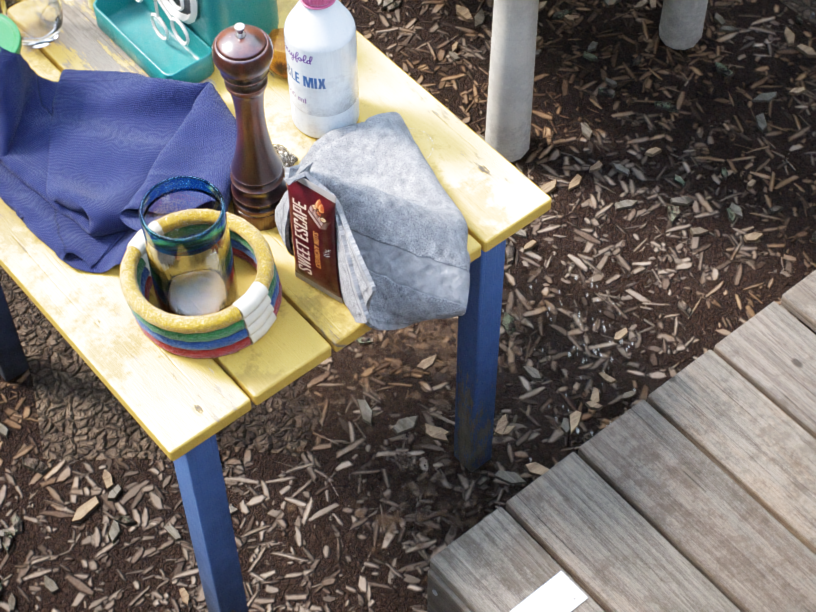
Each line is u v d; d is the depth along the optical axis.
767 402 1.835
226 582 1.816
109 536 2.032
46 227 1.637
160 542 2.028
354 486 2.075
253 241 1.554
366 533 2.034
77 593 1.988
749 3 2.598
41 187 1.665
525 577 1.707
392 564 2.009
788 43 2.538
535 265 2.286
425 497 2.065
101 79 1.771
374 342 2.208
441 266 1.569
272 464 2.095
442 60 2.526
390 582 1.994
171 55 1.795
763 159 2.401
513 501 1.761
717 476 1.778
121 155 1.690
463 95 2.482
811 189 2.366
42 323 2.229
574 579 1.721
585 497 1.763
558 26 2.570
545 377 2.173
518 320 2.229
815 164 2.395
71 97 1.755
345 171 1.669
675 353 2.195
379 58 1.796
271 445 2.111
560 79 2.501
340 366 2.185
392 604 1.977
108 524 2.044
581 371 2.178
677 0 2.457
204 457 1.607
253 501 2.062
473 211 1.665
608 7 2.593
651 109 2.462
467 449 2.048
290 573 2.002
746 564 1.715
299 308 1.596
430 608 1.796
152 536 2.034
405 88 1.769
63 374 2.179
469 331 1.852
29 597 1.985
